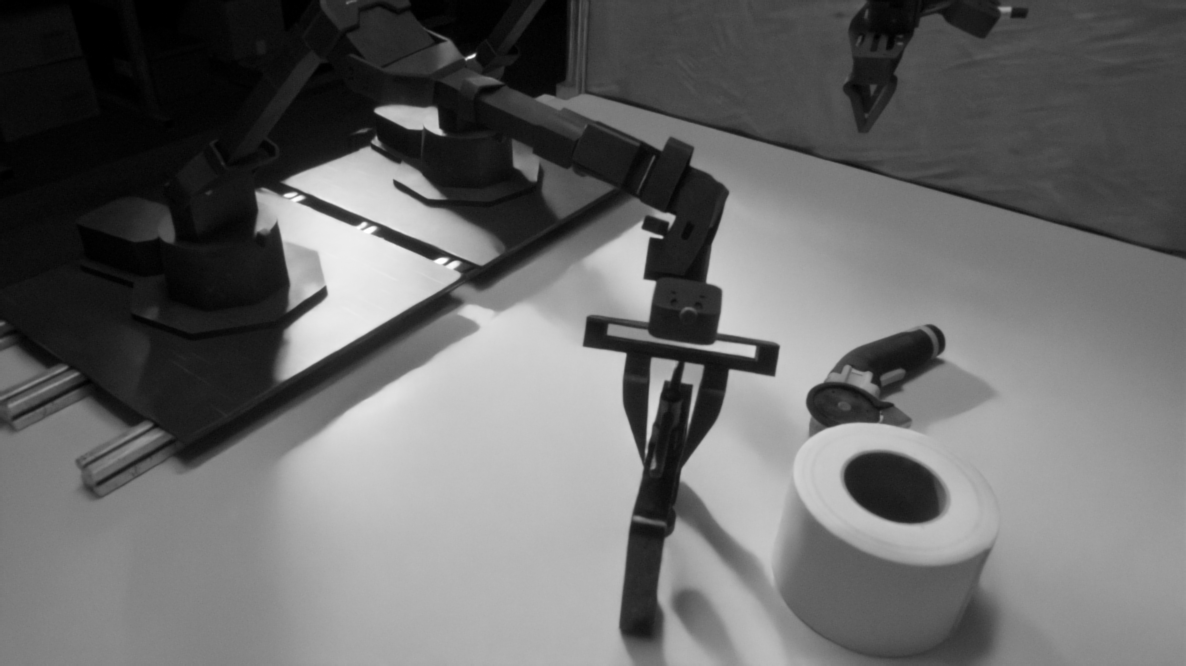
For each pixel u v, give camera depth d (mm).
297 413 878
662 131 1558
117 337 912
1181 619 708
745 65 1506
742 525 775
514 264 1144
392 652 654
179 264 921
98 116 3614
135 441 790
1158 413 933
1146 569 751
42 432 840
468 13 5185
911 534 629
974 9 857
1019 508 806
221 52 3930
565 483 810
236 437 845
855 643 666
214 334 917
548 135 687
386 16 741
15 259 2629
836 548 633
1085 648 681
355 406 890
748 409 911
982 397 944
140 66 3408
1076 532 784
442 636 667
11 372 915
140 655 643
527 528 762
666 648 666
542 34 4859
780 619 692
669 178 656
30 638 652
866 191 1378
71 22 3390
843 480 674
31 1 3251
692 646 668
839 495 659
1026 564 750
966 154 1353
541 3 1102
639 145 648
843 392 870
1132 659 674
